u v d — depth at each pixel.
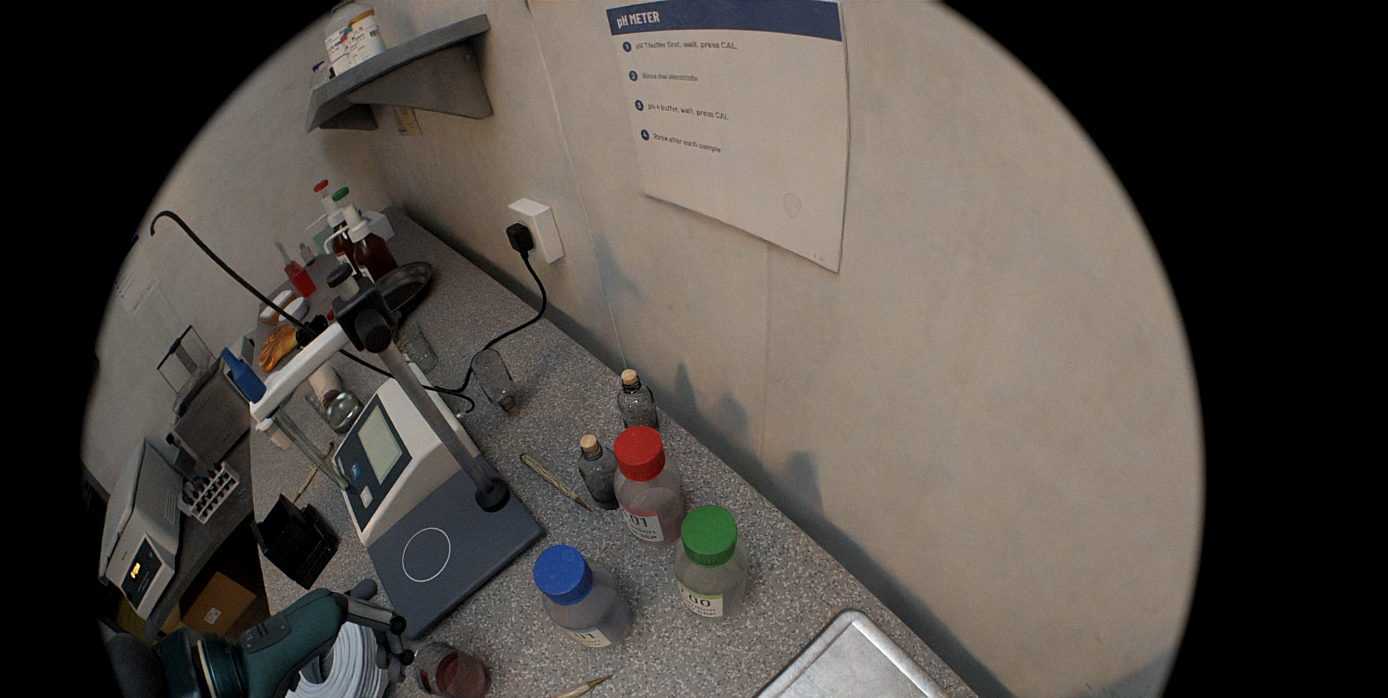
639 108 0.302
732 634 0.424
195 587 1.198
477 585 0.475
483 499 0.506
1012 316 0.188
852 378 0.344
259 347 0.982
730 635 0.424
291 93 0.748
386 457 0.536
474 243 0.970
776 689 0.385
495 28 0.320
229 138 0.676
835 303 0.307
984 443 0.261
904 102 0.151
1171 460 0.113
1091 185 0.088
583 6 0.232
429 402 0.386
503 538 0.496
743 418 0.533
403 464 0.518
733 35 0.185
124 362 0.793
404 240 1.079
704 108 0.257
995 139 0.123
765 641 0.415
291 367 0.273
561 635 0.449
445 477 0.555
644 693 0.407
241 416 1.198
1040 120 0.088
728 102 0.238
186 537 1.060
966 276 0.201
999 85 0.093
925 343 0.260
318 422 0.707
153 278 0.753
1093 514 0.192
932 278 0.223
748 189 0.290
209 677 0.159
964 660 0.413
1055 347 0.171
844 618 0.408
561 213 0.549
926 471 0.330
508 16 0.290
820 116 0.198
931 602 0.420
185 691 0.137
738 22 0.173
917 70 0.126
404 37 0.452
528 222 0.574
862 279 0.271
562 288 0.724
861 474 0.409
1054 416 0.195
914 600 0.447
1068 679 0.260
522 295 0.929
